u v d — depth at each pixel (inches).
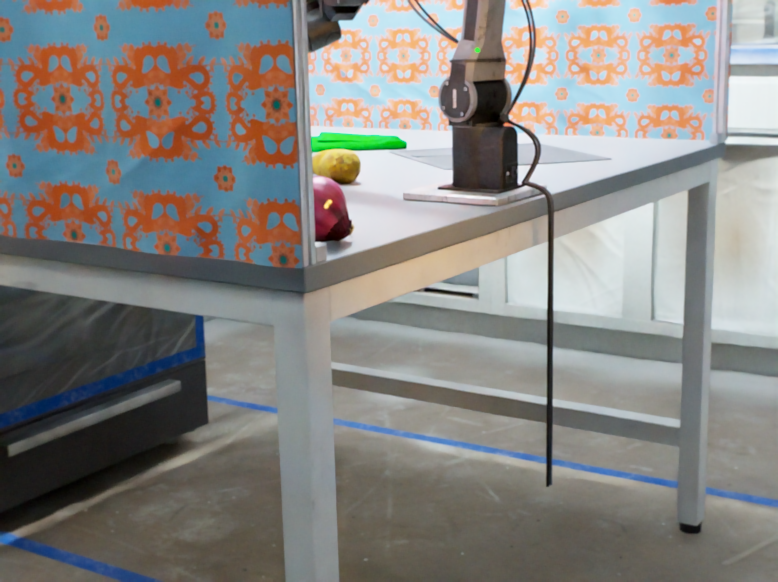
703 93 88.77
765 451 111.16
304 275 46.55
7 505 96.21
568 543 92.69
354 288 50.16
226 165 47.49
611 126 93.21
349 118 106.45
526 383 133.33
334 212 50.23
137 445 108.10
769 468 107.01
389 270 52.29
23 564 91.10
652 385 131.63
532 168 61.98
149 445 109.43
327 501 50.13
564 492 102.62
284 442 49.40
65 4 50.47
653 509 98.70
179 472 109.10
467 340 151.41
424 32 100.62
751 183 130.50
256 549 92.82
